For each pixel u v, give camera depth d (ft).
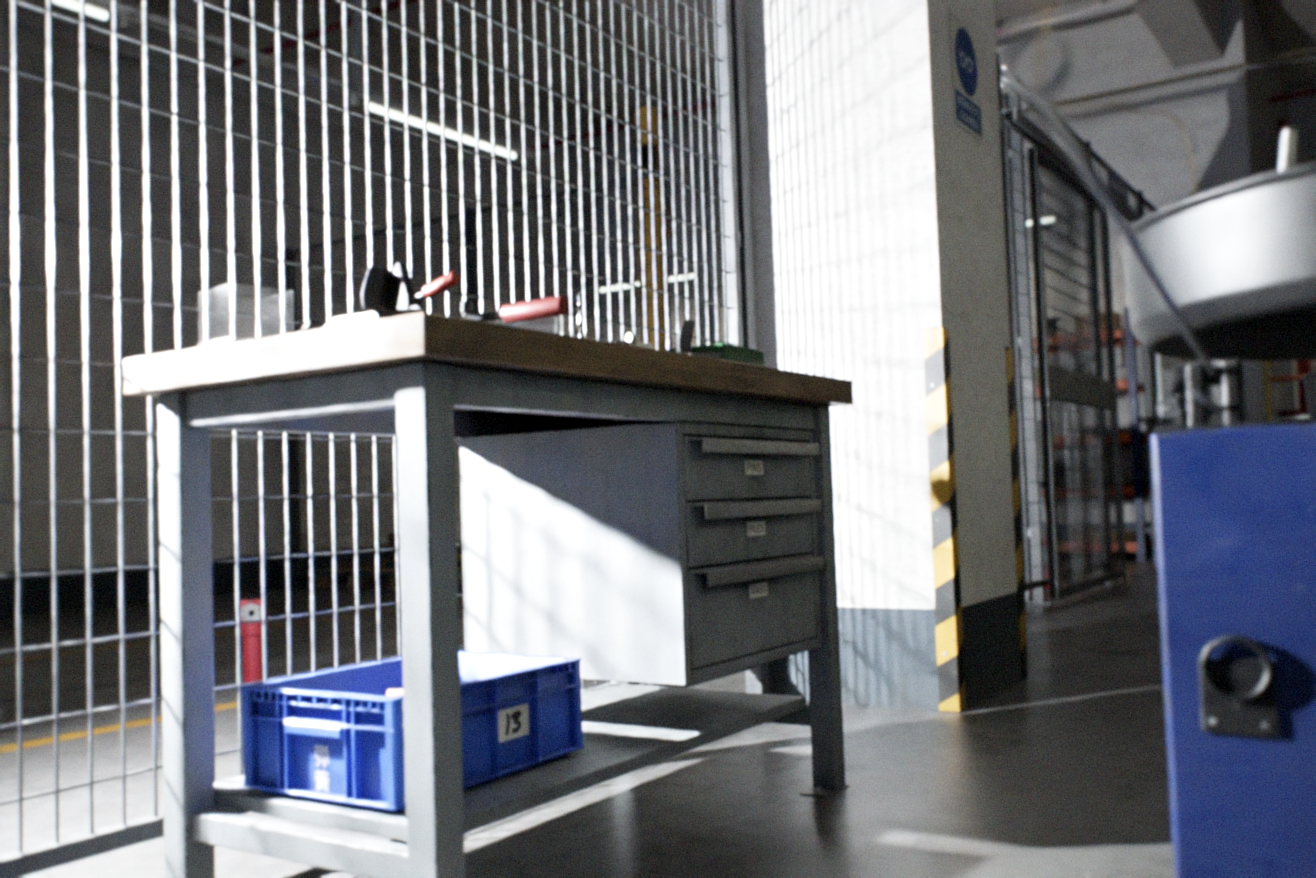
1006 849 6.163
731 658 6.566
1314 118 39.178
